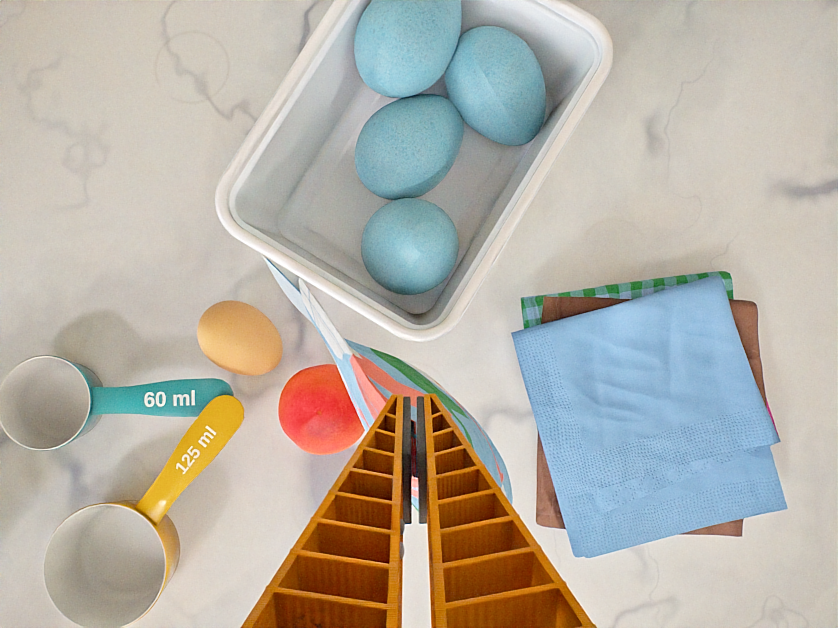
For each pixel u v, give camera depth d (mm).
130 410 434
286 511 462
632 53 487
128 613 434
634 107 484
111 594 454
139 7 491
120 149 483
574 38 420
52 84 487
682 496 452
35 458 466
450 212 477
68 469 465
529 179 405
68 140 483
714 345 451
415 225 396
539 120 445
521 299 468
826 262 475
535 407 454
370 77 419
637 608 457
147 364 471
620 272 475
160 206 479
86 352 471
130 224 478
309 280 394
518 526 126
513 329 472
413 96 437
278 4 491
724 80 486
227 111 485
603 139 482
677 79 486
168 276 475
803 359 470
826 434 465
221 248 477
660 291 447
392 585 110
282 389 469
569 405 451
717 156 481
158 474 464
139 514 422
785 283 474
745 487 447
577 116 401
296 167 459
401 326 392
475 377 469
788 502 462
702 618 456
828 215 478
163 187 481
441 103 435
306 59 404
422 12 401
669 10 490
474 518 138
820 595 457
